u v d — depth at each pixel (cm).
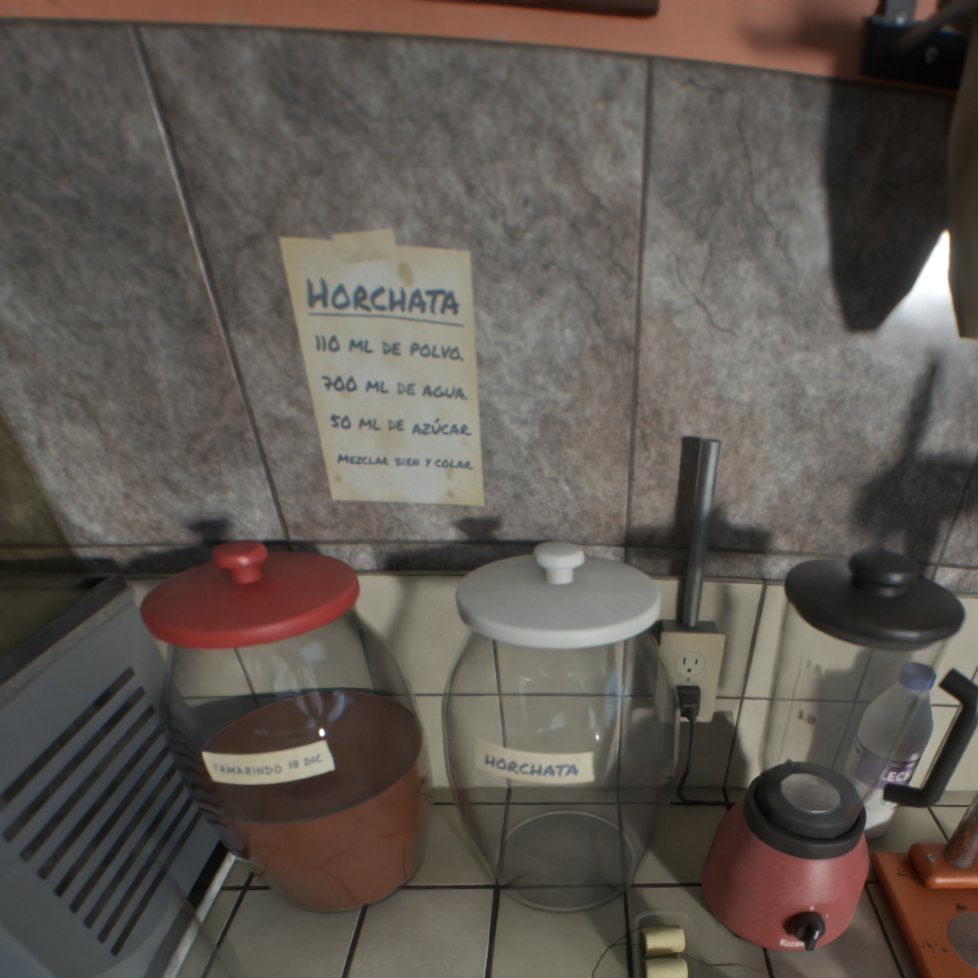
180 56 37.0
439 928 68.0
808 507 62.2
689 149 42.3
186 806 65.6
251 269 45.4
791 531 64.0
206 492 57.1
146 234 43.3
